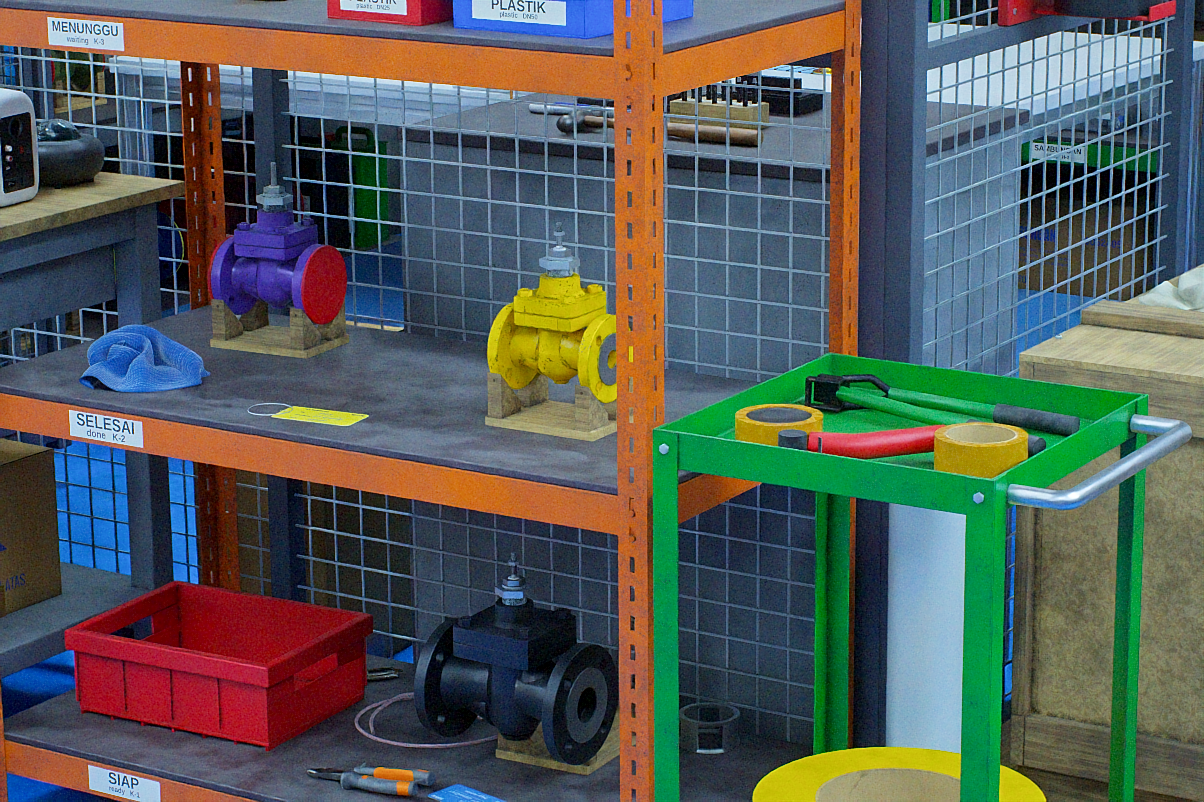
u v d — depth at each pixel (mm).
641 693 3853
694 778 4276
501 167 4498
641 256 3711
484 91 5961
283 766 4334
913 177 4127
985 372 4742
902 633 3995
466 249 4628
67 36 4121
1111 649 4021
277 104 4682
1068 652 4055
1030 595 4055
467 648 4184
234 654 4696
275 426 4098
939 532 3947
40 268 4665
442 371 4381
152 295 4816
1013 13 4330
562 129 4558
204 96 4725
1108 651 4023
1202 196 4987
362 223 7868
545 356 4050
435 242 4596
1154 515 3946
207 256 4792
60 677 5119
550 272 4035
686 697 4593
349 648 4546
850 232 4157
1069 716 4075
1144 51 6393
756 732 4479
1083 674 4050
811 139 4507
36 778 4462
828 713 3993
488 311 4631
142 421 4201
